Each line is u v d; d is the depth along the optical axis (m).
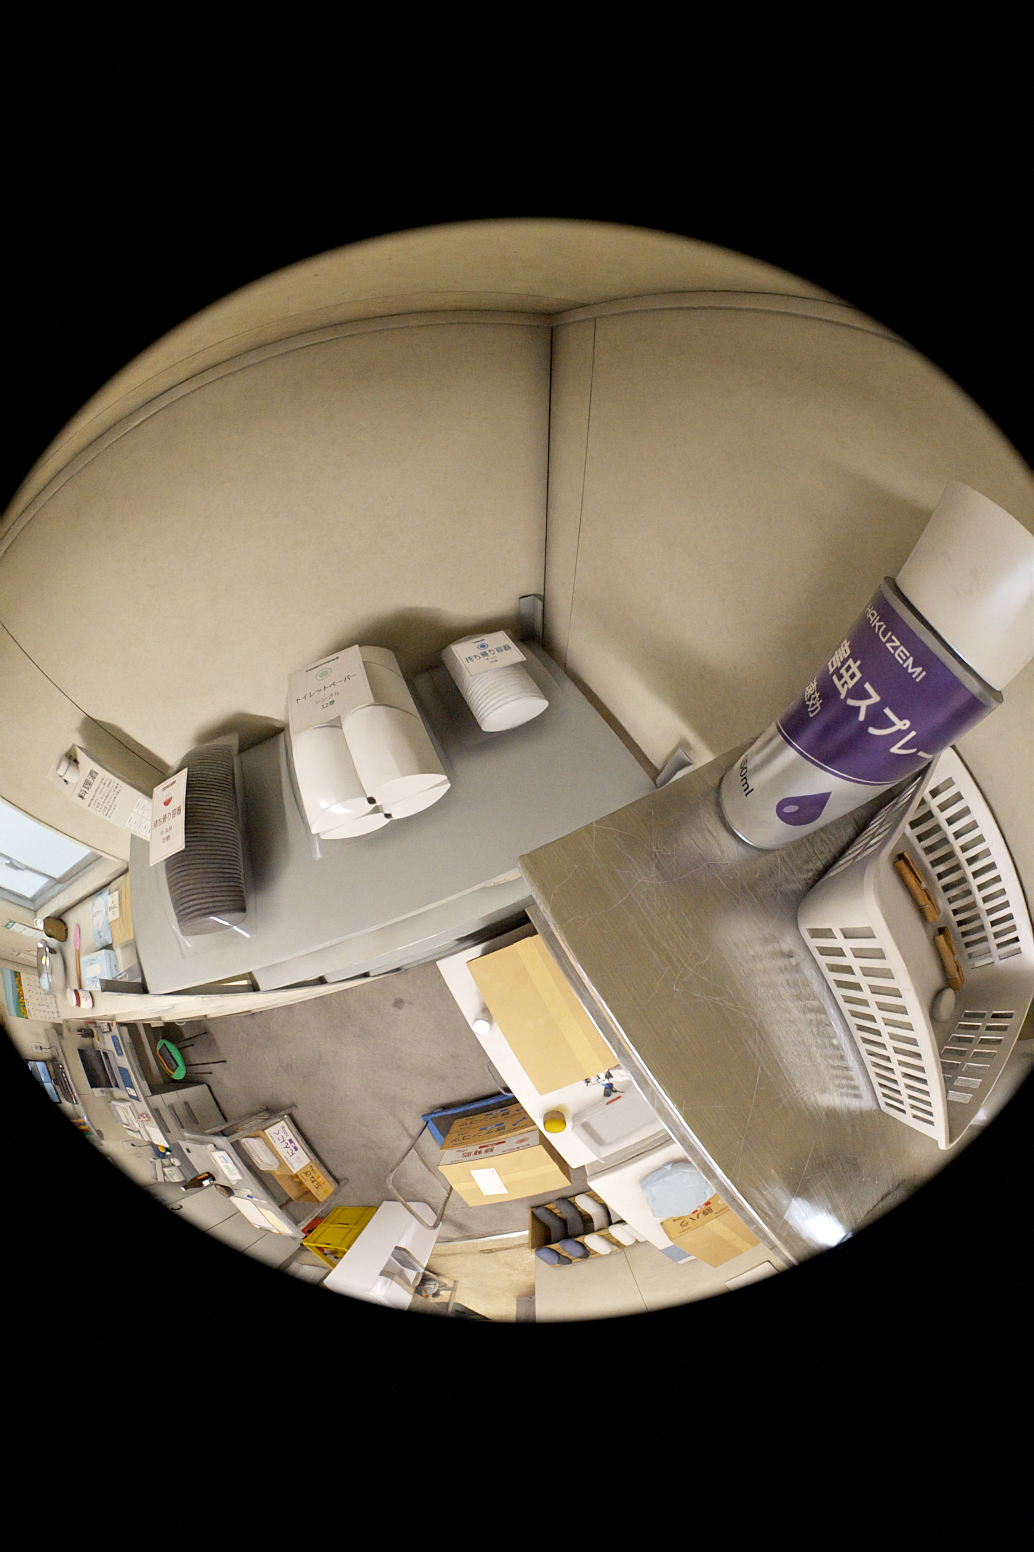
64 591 0.133
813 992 0.133
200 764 0.410
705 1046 0.126
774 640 0.269
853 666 0.088
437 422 0.281
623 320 0.116
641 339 0.131
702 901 0.168
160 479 0.143
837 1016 0.121
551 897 0.171
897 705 0.074
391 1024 1.588
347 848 0.480
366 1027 1.561
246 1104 1.054
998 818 0.102
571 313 0.132
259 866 0.456
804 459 0.133
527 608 0.642
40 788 0.246
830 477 0.127
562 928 0.163
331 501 0.321
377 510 0.366
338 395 0.189
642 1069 0.129
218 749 0.455
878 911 0.086
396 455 0.304
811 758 0.118
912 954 0.129
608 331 0.140
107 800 0.312
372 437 0.266
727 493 0.217
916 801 0.109
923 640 0.056
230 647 0.411
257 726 0.566
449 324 0.141
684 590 0.341
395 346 0.152
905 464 0.067
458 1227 0.682
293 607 0.426
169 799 0.341
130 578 0.213
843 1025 0.117
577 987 0.428
